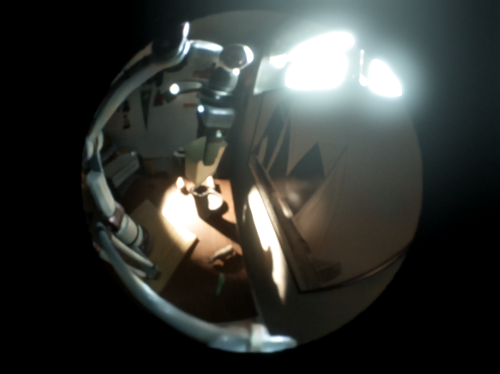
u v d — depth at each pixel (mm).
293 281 298
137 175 901
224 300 230
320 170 251
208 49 69
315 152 265
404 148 50
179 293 198
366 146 128
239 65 104
